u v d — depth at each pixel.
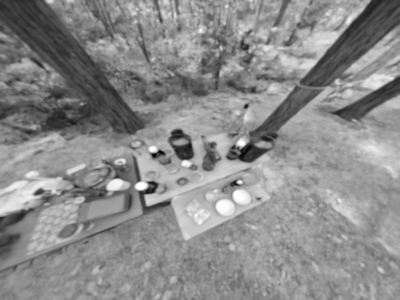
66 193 0.659
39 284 0.932
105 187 0.726
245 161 0.576
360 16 0.745
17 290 0.909
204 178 0.524
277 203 1.374
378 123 2.605
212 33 2.576
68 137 2.199
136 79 4.558
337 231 1.179
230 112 2.968
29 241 0.537
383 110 3.051
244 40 5.329
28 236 0.550
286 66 6.131
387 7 0.660
